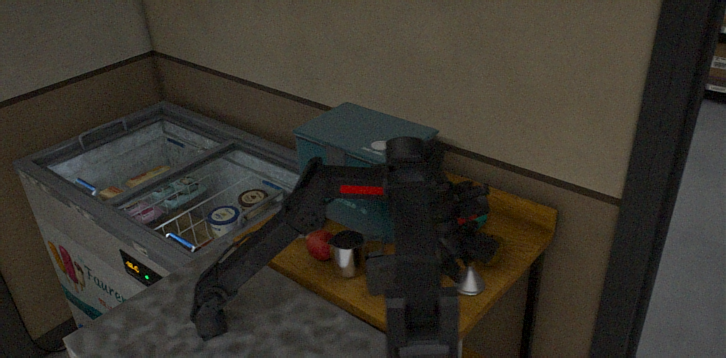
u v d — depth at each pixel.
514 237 1.515
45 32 2.089
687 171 3.429
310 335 1.282
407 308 0.768
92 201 1.846
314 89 1.913
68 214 1.947
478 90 1.526
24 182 2.097
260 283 1.428
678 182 1.351
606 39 1.271
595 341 1.613
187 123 2.337
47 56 2.118
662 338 2.404
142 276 1.755
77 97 2.244
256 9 1.926
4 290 2.255
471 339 1.944
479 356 1.878
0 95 2.040
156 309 1.369
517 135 1.510
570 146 1.430
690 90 1.216
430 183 0.888
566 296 1.627
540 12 1.337
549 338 1.730
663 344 2.378
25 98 2.105
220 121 2.330
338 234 1.430
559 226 1.545
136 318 1.348
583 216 1.488
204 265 1.493
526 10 1.356
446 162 1.694
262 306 1.362
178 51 2.309
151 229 1.731
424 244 0.787
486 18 1.427
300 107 1.993
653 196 1.339
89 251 1.970
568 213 1.512
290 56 1.919
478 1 1.421
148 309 1.370
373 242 1.523
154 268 1.682
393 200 0.859
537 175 1.522
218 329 1.281
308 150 1.545
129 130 2.311
